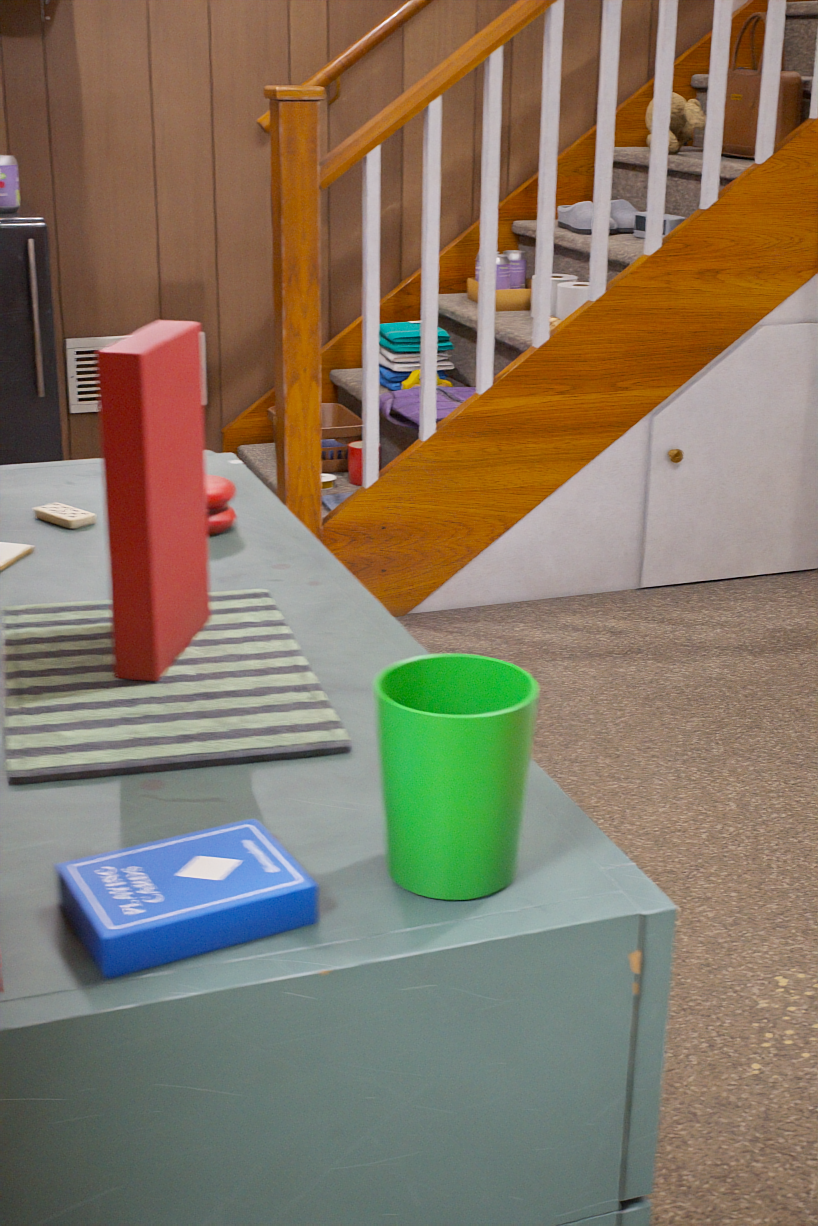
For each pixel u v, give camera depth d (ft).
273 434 13.200
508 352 12.136
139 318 13.021
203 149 12.731
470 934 2.093
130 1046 1.948
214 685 2.863
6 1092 1.911
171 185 12.742
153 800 2.453
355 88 12.977
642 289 11.055
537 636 10.932
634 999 2.204
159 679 2.887
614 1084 2.246
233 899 2.051
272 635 3.109
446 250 13.612
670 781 8.784
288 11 12.596
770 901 7.553
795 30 13.808
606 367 11.168
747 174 11.045
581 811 2.453
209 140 12.723
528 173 13.737
